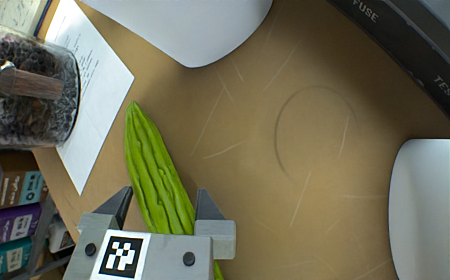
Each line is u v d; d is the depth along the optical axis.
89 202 0.228
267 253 0.162
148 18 0.109
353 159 0.143
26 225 0.931
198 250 0.112
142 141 0.168
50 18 0.268
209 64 0.181
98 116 0.223
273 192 0.162
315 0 0.153
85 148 0.230
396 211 0.118
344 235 0.144
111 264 0.104
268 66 0.164
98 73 0.225
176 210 0.155
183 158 0.188
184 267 0.106
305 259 0.153
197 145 0.183
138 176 0.162
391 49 0.124
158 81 0.198
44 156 0.263
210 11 0.122
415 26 0.094
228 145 0.174
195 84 0.185
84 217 0.136
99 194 0.222
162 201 0.154
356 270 0.140
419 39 0.096
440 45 0.085
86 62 0.233
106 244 0.112
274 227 0.161
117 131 0.214
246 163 0.169
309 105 0.154
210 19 0.128
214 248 0.134
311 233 0.152
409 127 0.130
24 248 0.979
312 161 0.153
